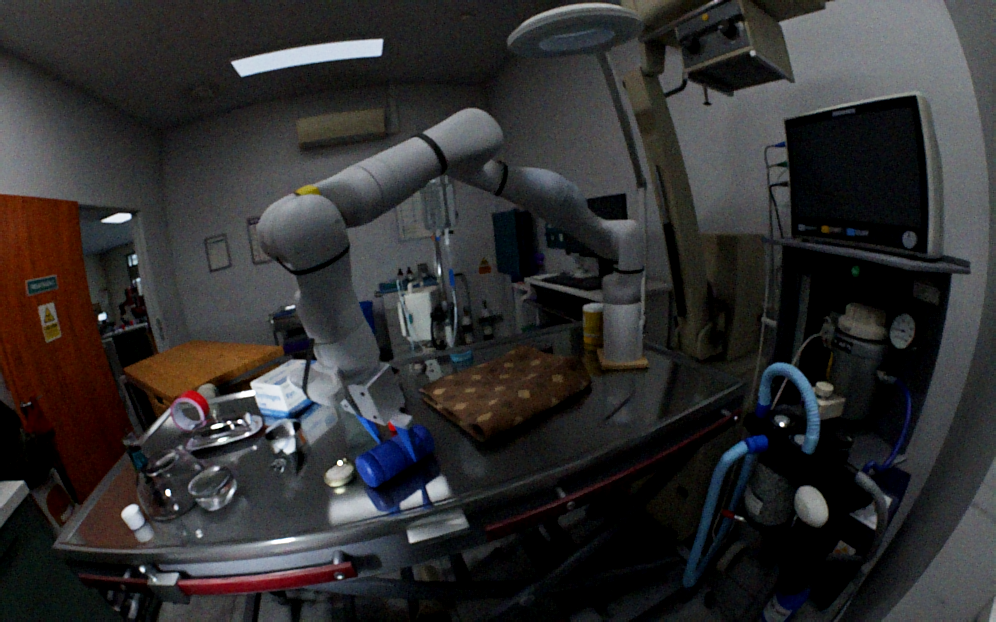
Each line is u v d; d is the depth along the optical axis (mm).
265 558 338
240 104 2262
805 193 453
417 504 430
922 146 194
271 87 2185
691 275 877
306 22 1481
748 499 479
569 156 2153
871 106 255
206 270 2597
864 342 372
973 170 268
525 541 1079
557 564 600
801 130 416
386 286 2937
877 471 269
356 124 2653
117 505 338
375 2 1483
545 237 2660
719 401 585
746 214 1115
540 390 641
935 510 272
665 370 748
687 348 999
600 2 1392
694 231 846
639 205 1032
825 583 647
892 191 271
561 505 439
